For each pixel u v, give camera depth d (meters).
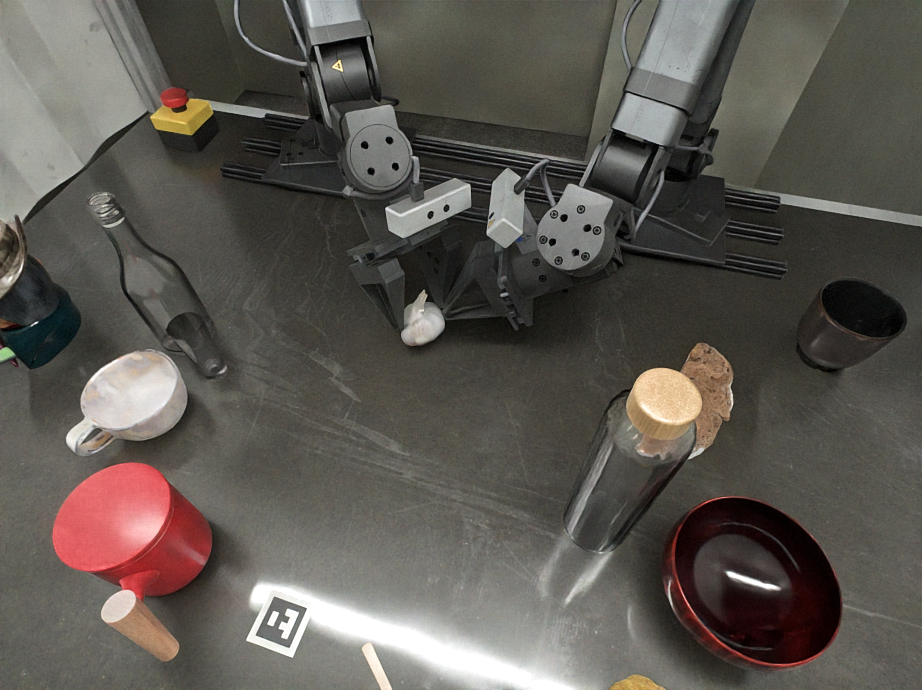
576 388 0.642
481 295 0.619
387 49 2.388
